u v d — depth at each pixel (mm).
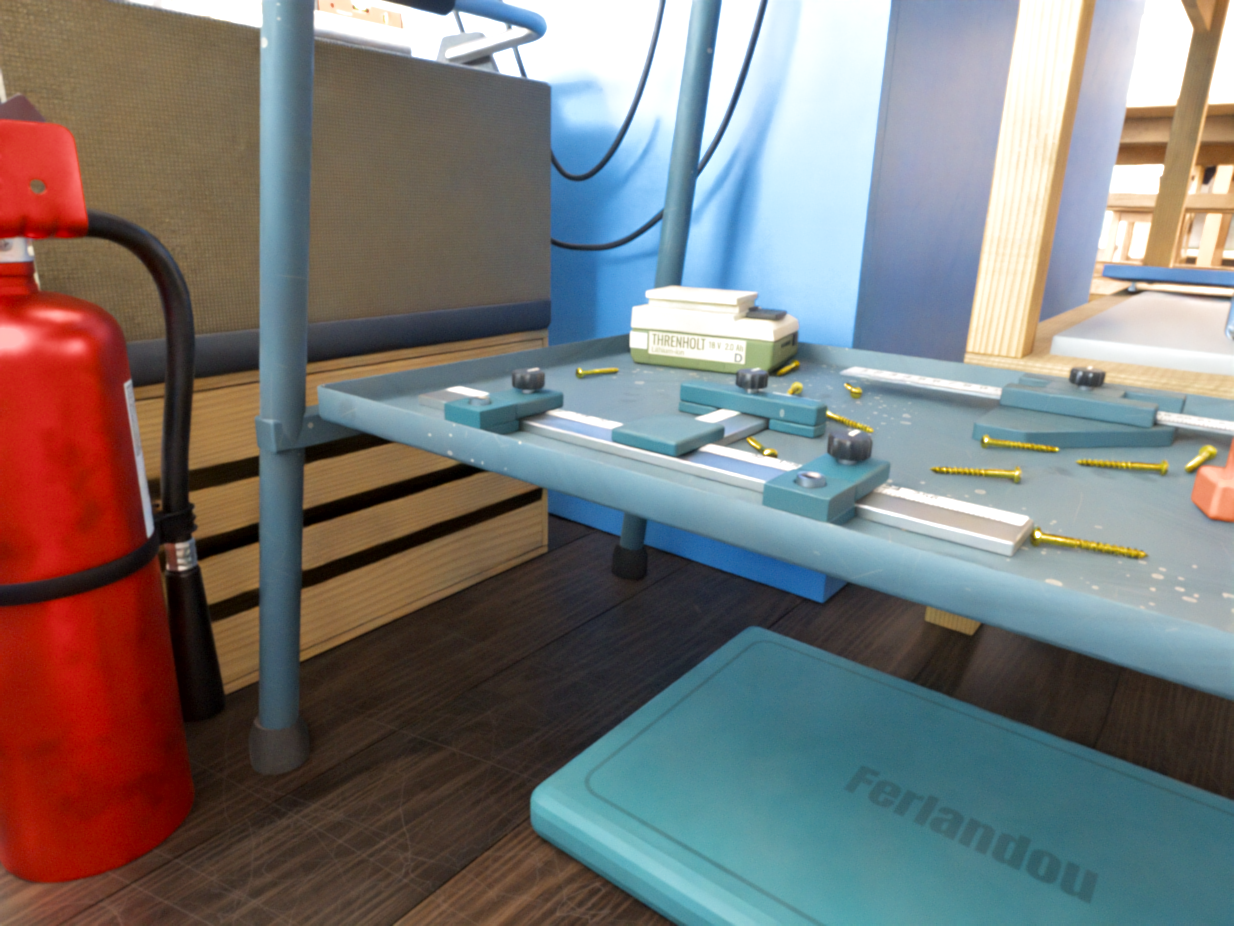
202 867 471
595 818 471
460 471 781
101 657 437
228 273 568
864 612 795
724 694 593
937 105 775
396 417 423
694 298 621
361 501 697
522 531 870
